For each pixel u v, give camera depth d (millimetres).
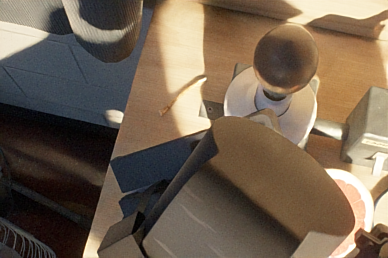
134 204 309
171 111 752
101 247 169
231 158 176
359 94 756
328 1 723
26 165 1661
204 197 160
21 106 1603
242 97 676
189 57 775
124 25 608
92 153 1670
